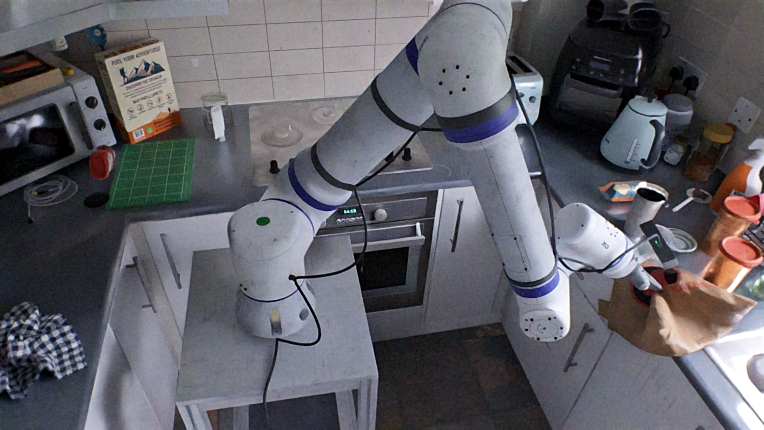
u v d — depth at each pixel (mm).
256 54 1907
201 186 1615
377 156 1084
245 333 1238
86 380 1102
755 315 1282
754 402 1099
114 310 1356
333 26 1897
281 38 1887
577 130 1930
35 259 1362
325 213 1221
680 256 1434
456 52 747
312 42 1920
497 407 2063
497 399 2089
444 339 2303
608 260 1110
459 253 1937
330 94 2073
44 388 1084
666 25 1866
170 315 1841
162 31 1788
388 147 1064
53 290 1284
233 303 1306
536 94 1835
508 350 2268
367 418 1303
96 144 1702
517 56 1944
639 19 1681
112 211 1515
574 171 1729
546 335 1073
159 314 1803
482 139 817
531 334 1083
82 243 1411
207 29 1814
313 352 1203
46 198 1546
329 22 1884
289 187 1188
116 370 1320
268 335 1221
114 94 1658
